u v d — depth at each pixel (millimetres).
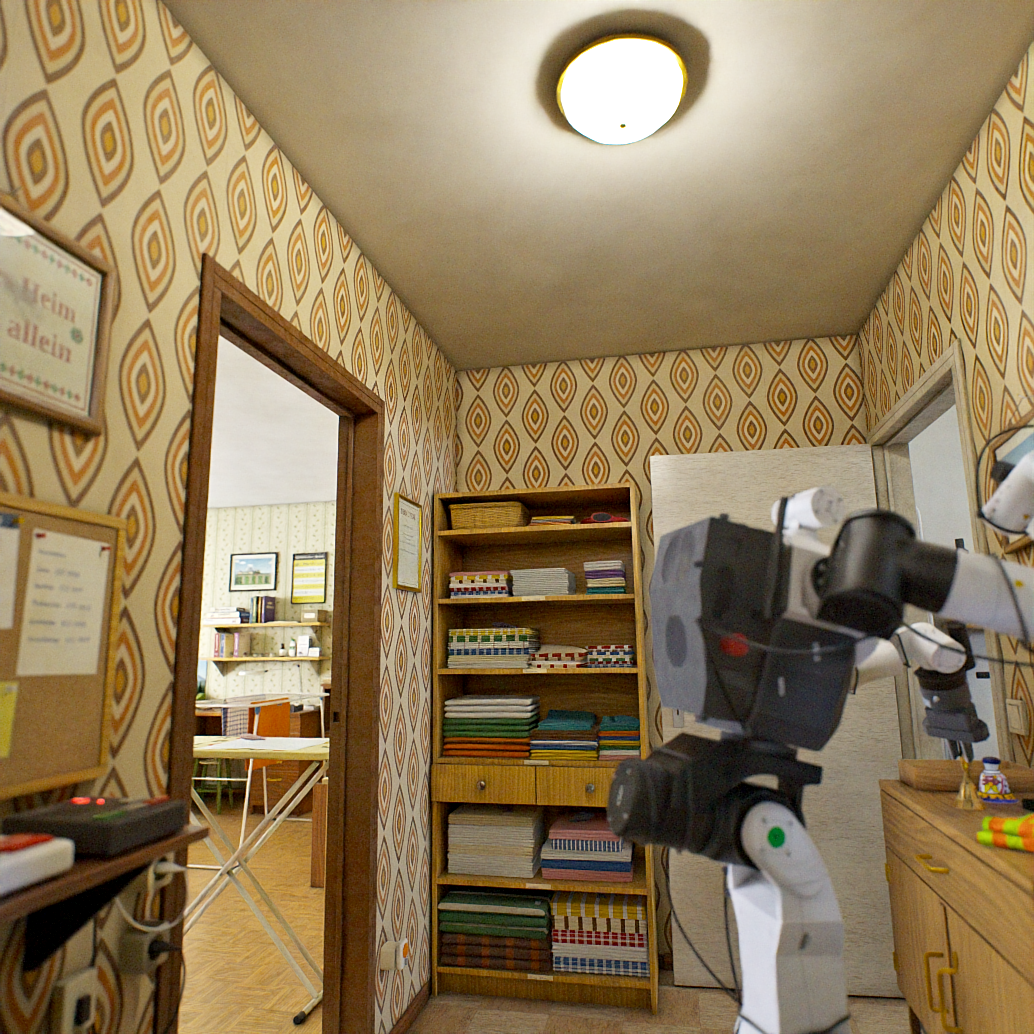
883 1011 2420
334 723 2233
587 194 2052
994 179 1743
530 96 1678
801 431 3006
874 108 1728
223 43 1514
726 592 1060
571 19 1470
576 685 3016
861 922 2556
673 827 1030
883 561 924
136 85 1331
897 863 1665
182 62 1468
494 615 3138
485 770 2666
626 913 2542
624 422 3169
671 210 2134
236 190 1642
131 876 998
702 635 1033
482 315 2803
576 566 3100
